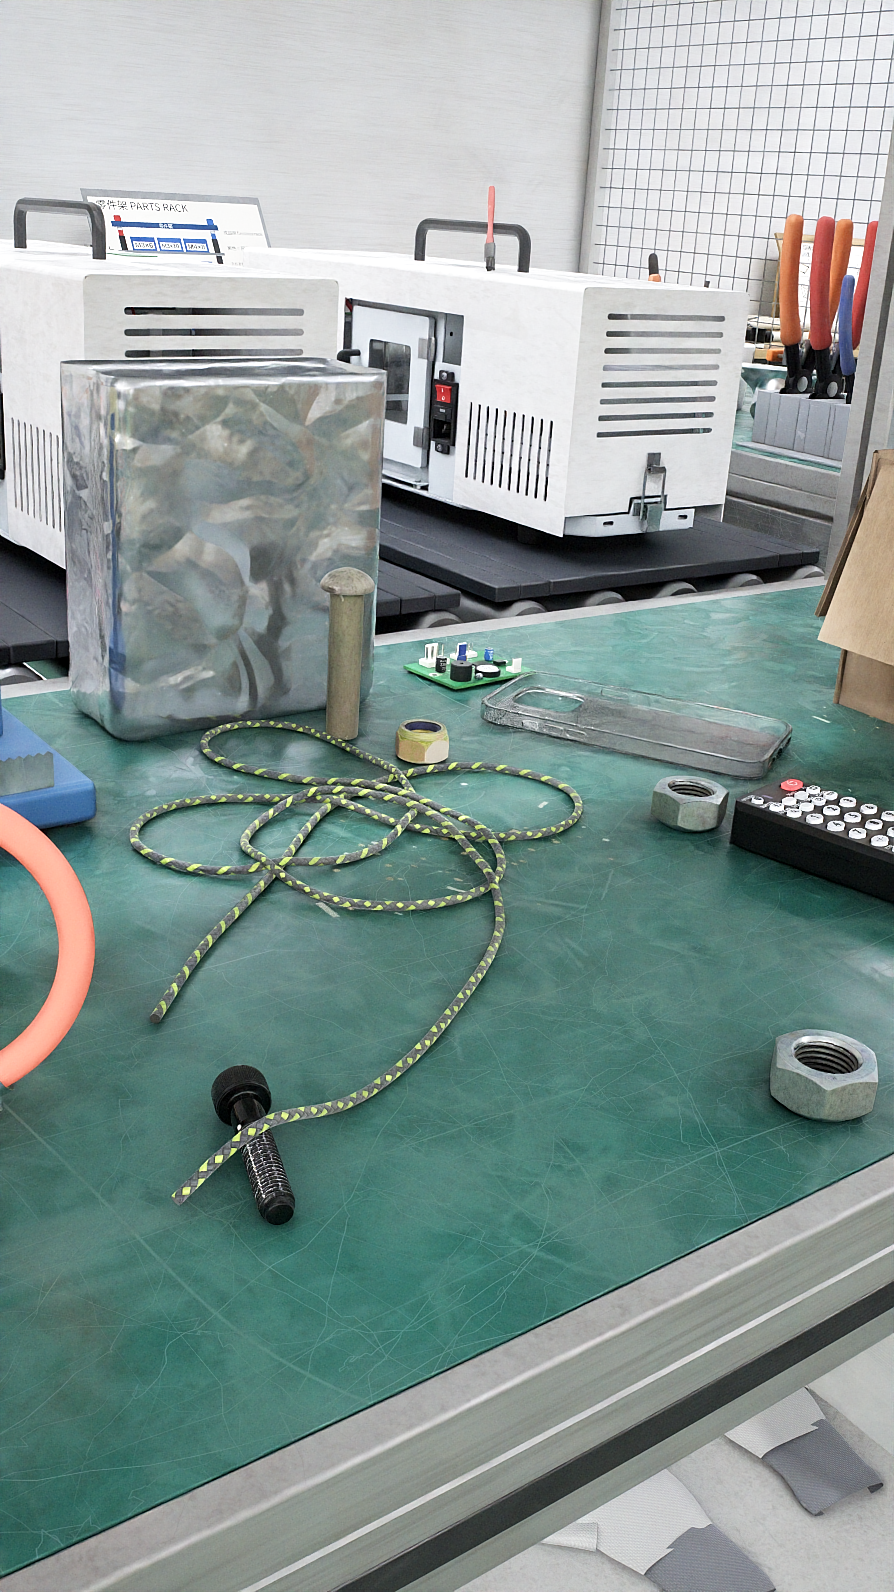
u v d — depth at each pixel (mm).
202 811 623
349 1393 323
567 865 594
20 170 3140
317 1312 347
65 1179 387
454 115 3708
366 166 3615
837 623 775
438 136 3702
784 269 1393
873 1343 431
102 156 3232
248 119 3398
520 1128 422
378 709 761
